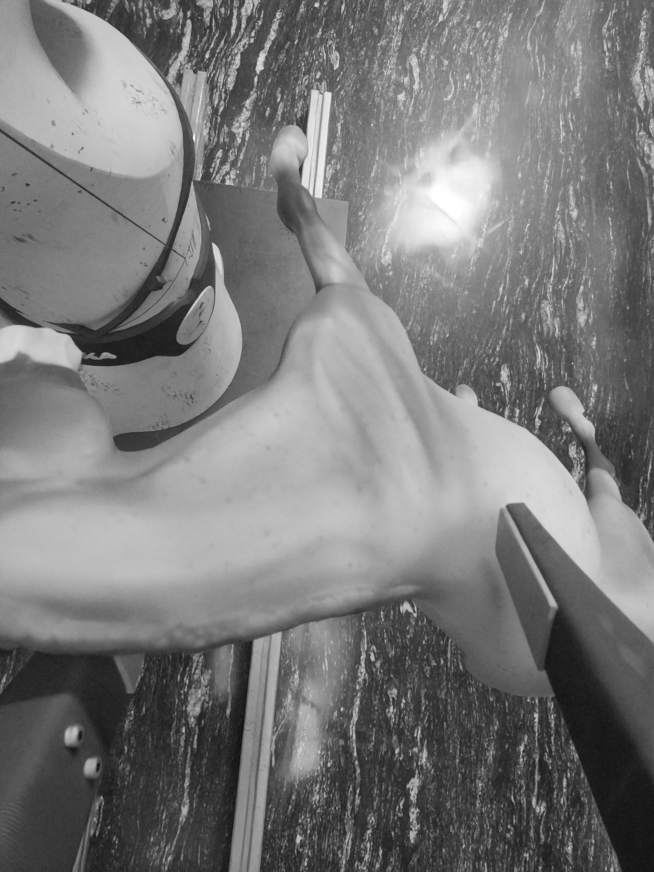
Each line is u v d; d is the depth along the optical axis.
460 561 0.106
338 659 0.403
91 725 0.075
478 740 0.401
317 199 0.458
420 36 0.544
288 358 0.102
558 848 0.391
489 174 0.515
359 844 0.377
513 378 0.470
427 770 0.392
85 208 0.176
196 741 0.380
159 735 0.378
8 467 0.071
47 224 0.172
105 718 0.080
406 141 0.513
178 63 0.504
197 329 0.312
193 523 0.076
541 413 0.466
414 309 0.475
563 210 0.516
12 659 0.378
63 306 0.235
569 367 0.479
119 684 0.085
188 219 0.246
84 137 0.155
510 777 0.398
